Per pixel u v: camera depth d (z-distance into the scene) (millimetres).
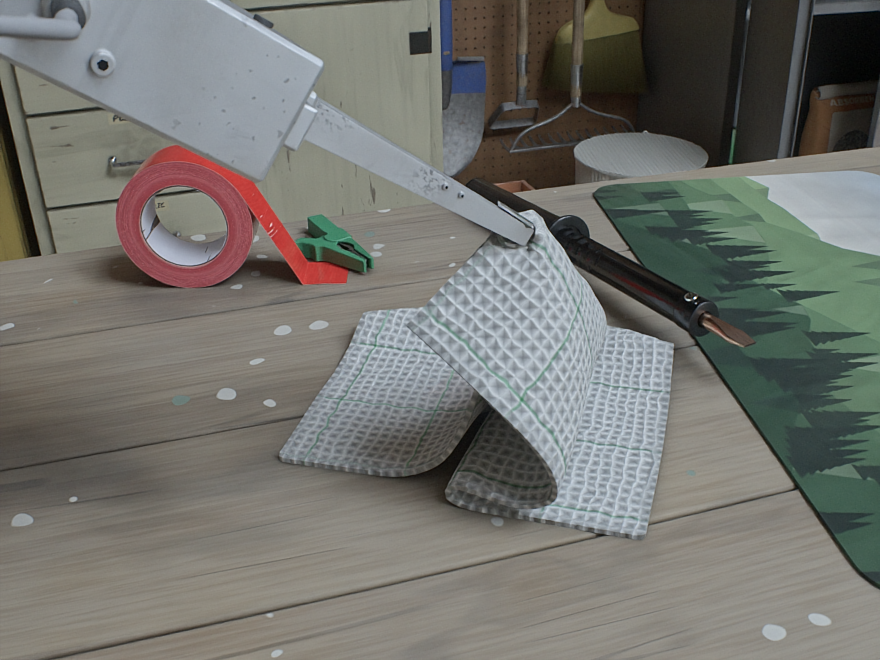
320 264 622
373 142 325
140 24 237
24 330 552
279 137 263
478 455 415
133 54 239
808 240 638
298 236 663
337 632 347
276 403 481
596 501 406
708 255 620
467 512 405
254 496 417
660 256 620
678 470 427
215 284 600
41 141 1767
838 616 348
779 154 1877
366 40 1860
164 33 240
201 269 590
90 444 452
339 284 597
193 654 339
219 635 347
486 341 367
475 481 402
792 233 649
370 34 1857
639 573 371
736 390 480
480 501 407
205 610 358
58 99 1742
